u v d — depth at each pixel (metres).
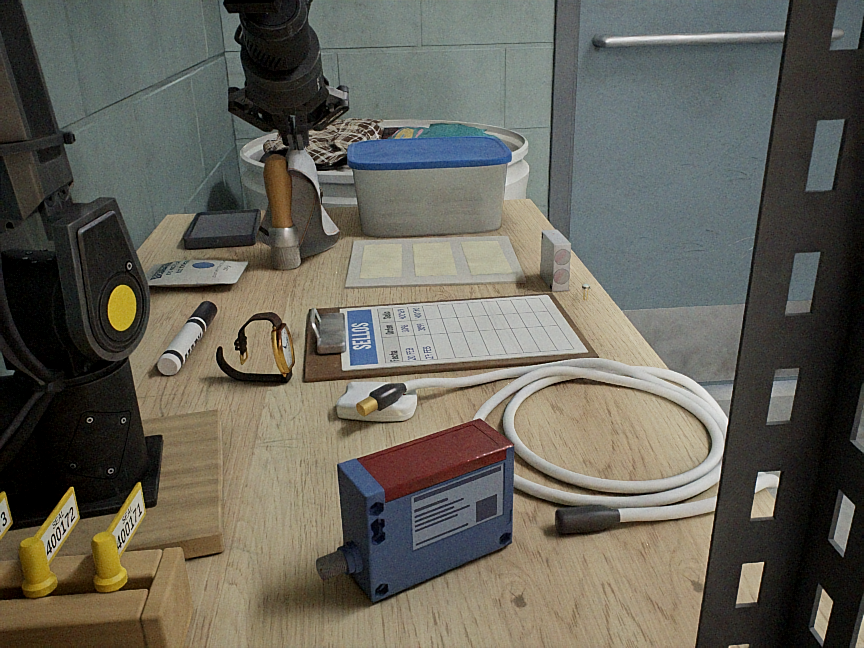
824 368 0.247
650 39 1.910
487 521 0.442
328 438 0.576
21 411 0.440
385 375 0.665
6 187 0.397
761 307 0.236
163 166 1.246
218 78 1.759
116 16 1.049
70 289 0.412
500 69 1.922
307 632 0.403
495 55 1.907
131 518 0.403
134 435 0.484
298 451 0.561
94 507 0.469
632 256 2.209
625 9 1.945
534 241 1.006
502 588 0.429
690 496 0.496
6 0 0.371
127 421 0.476
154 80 1.221
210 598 0.427
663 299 2.271
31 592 0.368
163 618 0.362
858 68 0.210
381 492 0.394
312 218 0.988
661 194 2.144
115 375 0.461
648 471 0.528
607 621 0.405
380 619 0.410
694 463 0.536
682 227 2.188
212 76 1.691
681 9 1.957
